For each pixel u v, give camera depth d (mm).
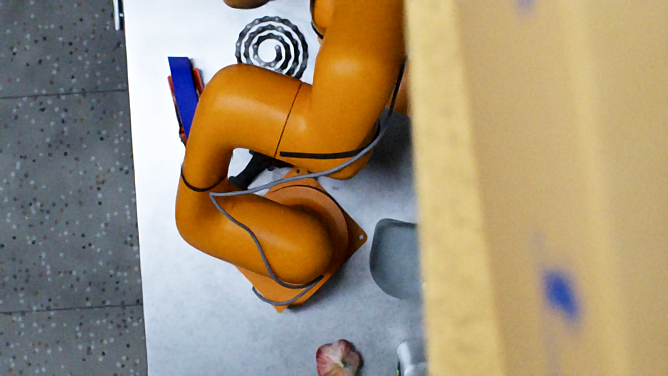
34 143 2716
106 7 2707
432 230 443
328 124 1358
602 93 242
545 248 305
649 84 241
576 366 283
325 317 1827
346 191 1823
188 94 1759
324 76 1336
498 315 430
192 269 1830
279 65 1822
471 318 443
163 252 1831
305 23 1820
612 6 241
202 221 1532
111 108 2711
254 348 1830
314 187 1817
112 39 2708
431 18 441
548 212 293
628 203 242
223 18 1822
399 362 1728
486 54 368
